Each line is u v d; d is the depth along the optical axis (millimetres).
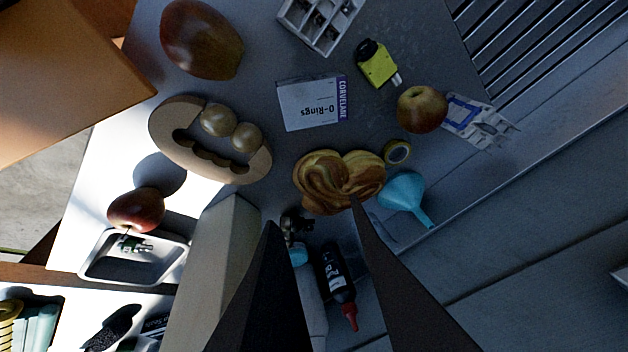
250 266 92
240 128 242
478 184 373
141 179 288
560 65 313
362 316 448
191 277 251
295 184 330
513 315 288
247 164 308
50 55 163
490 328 299
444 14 236
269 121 274
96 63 172
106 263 372
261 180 333
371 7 218
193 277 249
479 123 260
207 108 223
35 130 192
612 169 281
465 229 374
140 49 201
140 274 400
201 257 267
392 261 68
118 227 265
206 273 243
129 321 485
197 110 220
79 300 431
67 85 177
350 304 392
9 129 188
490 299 310
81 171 264
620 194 269
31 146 200
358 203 92
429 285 381
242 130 242
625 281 209
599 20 281
